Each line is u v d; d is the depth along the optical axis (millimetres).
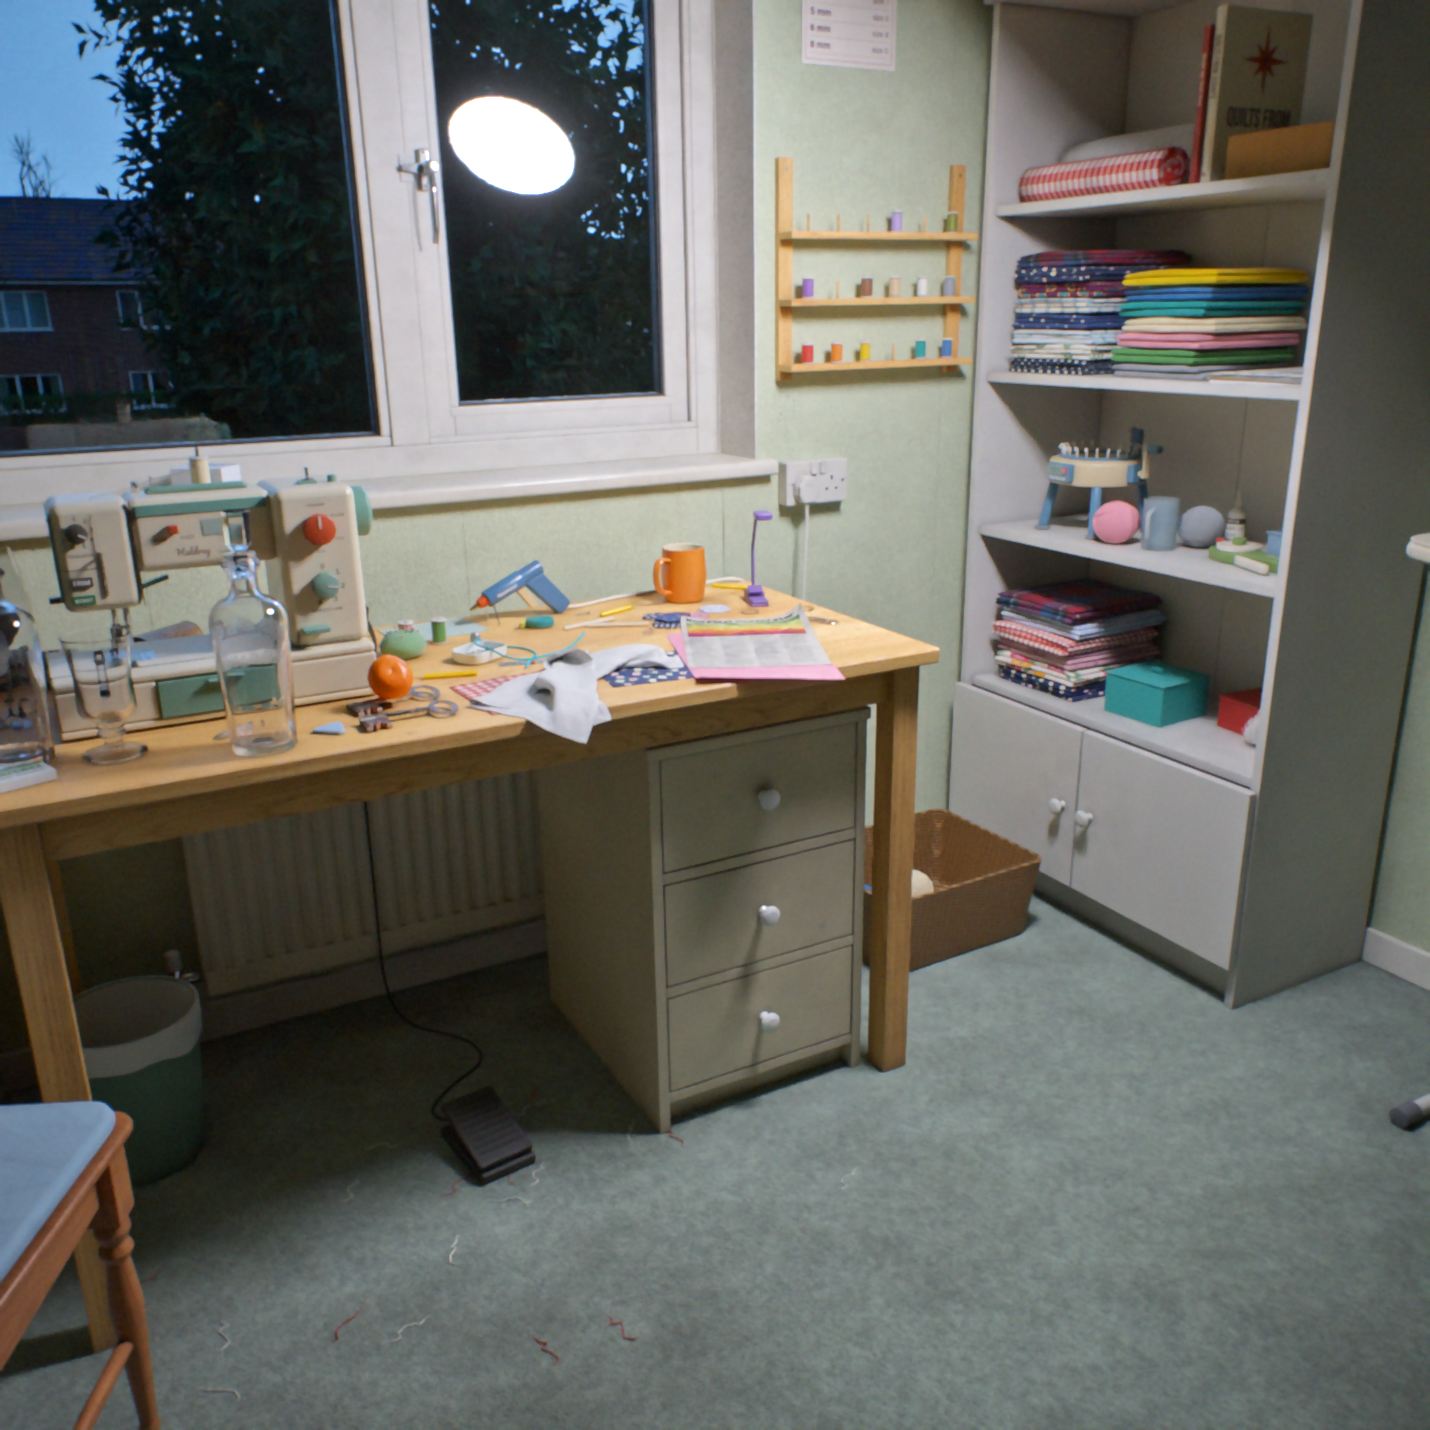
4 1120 1298
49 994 1444
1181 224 2543
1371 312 1985
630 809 1878
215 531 1607
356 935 2250
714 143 2437
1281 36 2132
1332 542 2090
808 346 2429
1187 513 2422
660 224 2453
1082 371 2443
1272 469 2448
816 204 2414
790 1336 1593
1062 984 2400
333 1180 1893
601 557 2394
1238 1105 2034
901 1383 1522
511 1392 1519
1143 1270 1693
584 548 2372
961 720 2833
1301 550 2057
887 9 2373
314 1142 1980
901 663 1887
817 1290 1666
